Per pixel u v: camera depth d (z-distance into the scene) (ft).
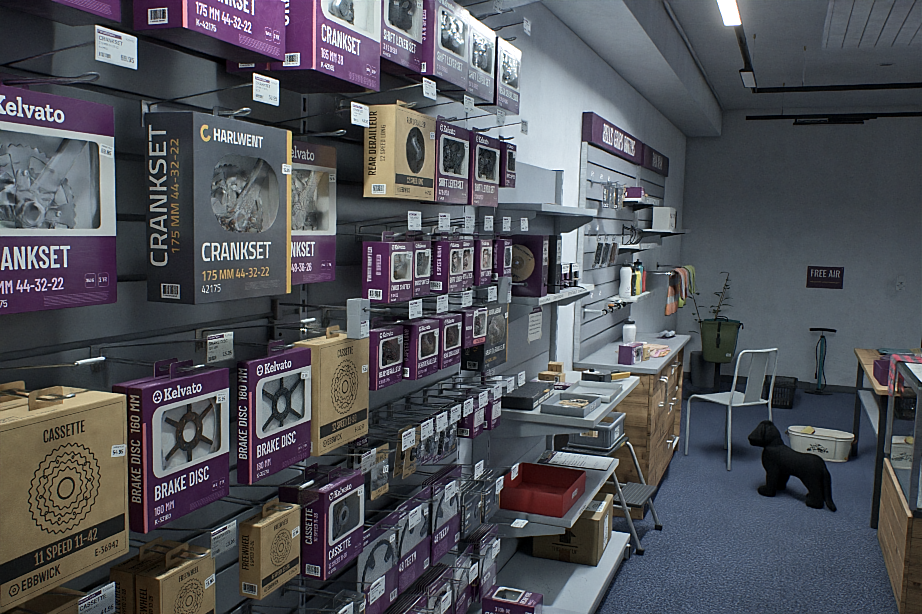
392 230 7.581
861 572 13.067
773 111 27.954
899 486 12.869
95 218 4.064
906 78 22.019
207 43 4.285
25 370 4.005
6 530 3.237
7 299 3.488
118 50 3.404
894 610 11.765
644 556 13.502
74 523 3.552
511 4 8.762
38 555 3.387
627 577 12.670
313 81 5.351
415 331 6.647
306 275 5.620
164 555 4.446
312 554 5.627
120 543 3.811
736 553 13.721
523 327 12.004
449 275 7.200
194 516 5.246
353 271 6.965
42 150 3.781
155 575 4.199
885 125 26.787
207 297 4.217
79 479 3.562
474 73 7.537
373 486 6.403
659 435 16.116
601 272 16.747
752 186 28.410
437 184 6.875
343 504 5.881
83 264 3.853
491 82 7.964
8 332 3.904
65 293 3.767
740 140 28.414
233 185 4.460
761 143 28.181
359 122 5.301
